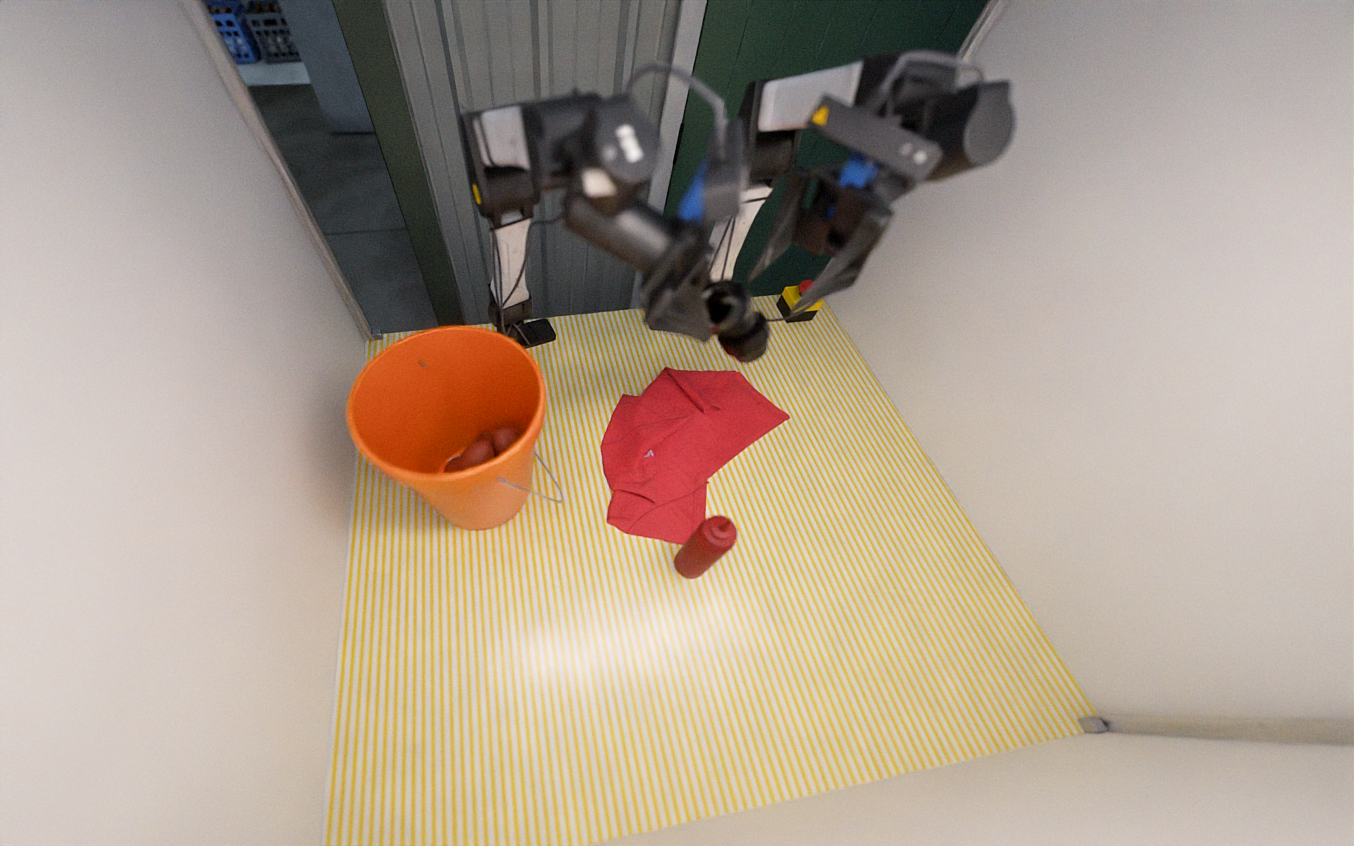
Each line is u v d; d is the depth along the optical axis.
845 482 0.828
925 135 0.429
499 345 0.631
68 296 0.329
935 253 0.791
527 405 0.678
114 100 0.395
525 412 0.700
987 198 0.695
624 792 0.584
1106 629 0.621
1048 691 0.657
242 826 0.428
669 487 0.811
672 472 0.827
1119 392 0.573
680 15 0.887
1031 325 0.660
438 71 0.931
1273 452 0.461
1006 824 0.400
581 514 0.783
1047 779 0.487
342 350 0.841
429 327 2.225
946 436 0.817
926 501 0.811
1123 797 0.409
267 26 3.556
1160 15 0.496
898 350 0.894
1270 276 0.448
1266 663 0.485
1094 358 0.593
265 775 0.470
